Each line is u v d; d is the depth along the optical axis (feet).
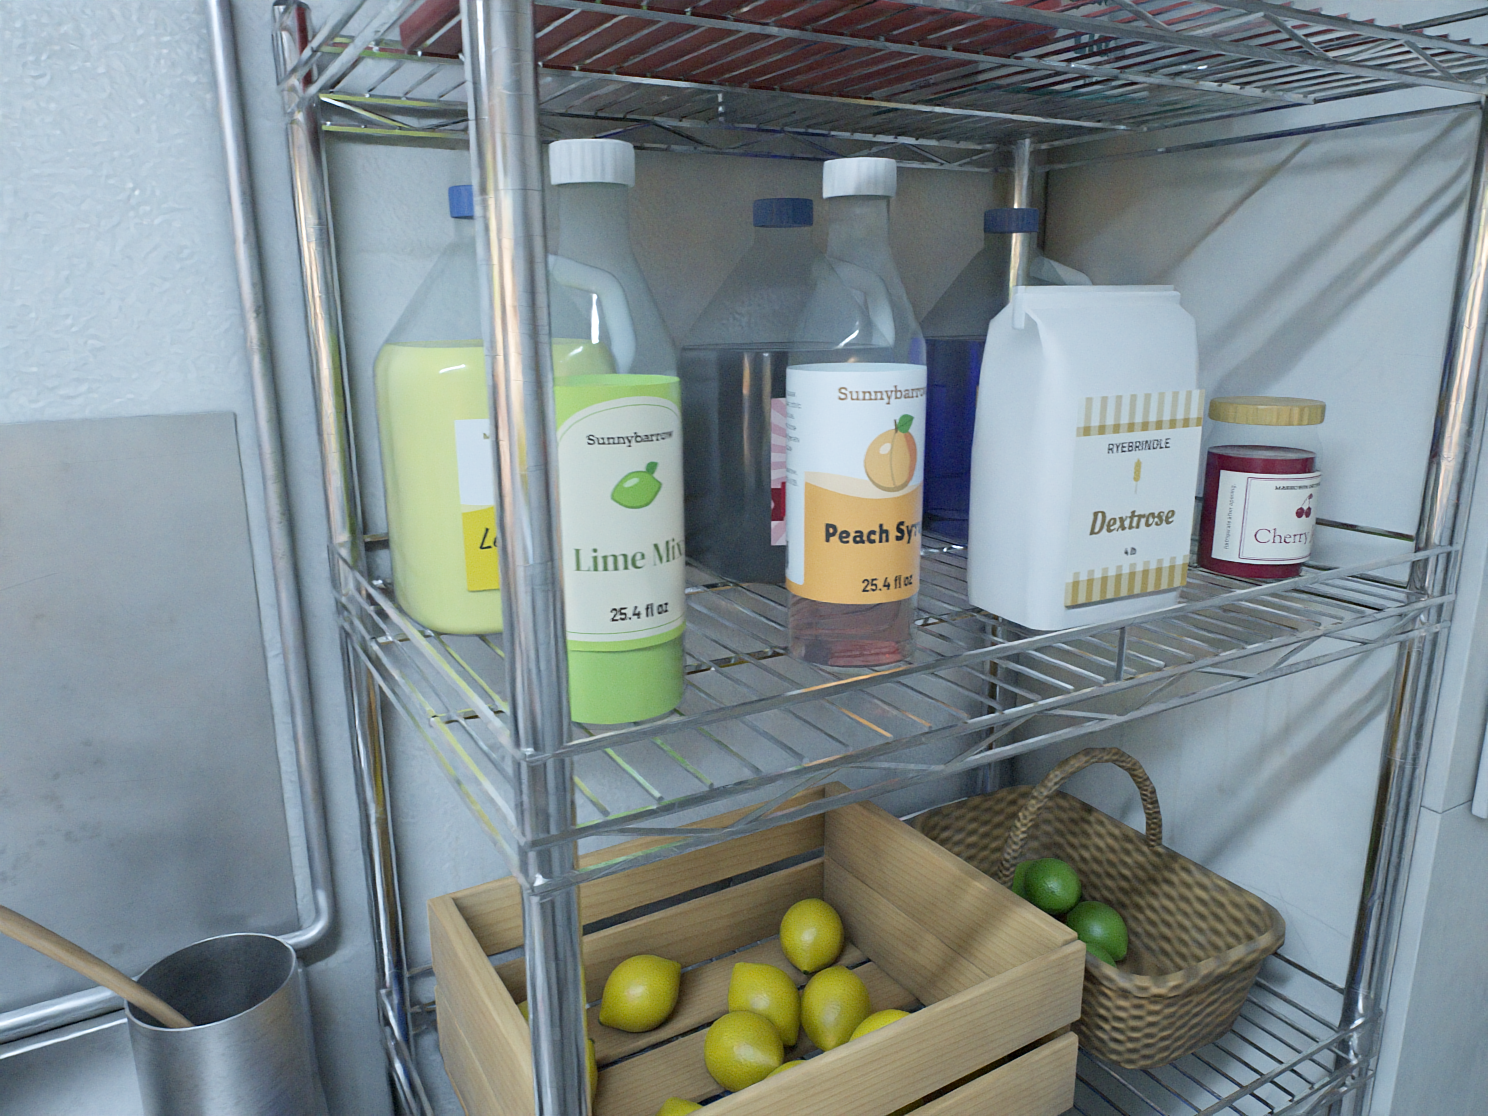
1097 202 3.350
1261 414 2.405
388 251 2.546
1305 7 2.707
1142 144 3.179
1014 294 2.060
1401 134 2.549
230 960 2.570
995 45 2.024
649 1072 2.649
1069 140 3.229
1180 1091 3.532
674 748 3.263
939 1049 2.209
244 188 2.316
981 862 3.419
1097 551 2.104
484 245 1.212
